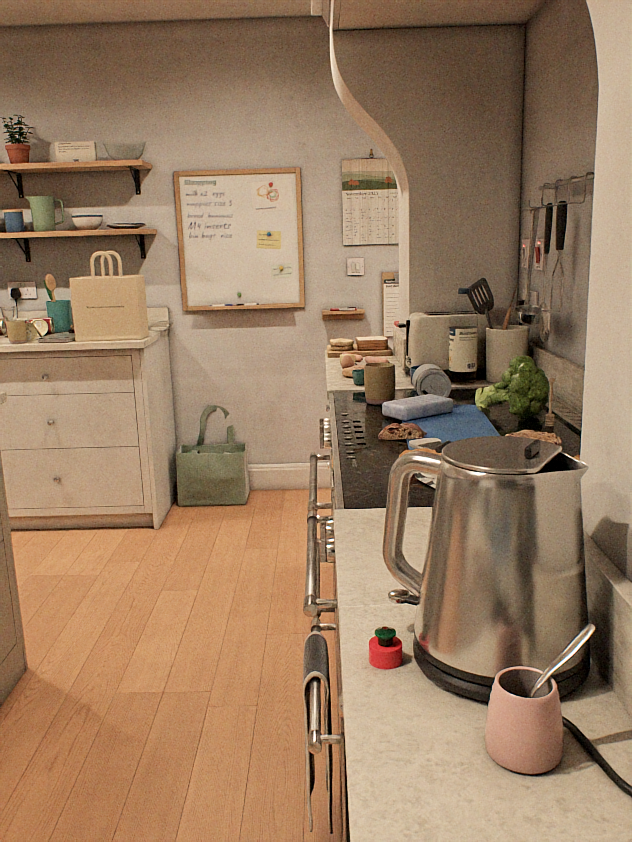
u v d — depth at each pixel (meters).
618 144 0.721
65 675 2.467
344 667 0.772
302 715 2.221
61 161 3.740
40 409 3.575
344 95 2.470
